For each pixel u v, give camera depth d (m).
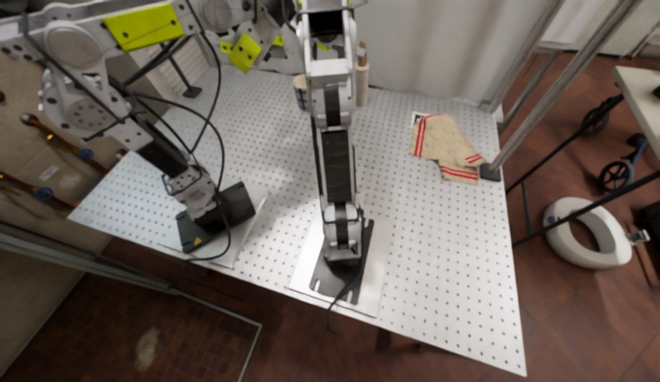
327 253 0.486
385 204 0.672
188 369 1.078
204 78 1.027
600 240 1.292
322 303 0.542
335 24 0.344
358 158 0.763
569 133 1.750
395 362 1.062
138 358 1.106
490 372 1.032
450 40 0.753
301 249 0.610
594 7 0.970
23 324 1.123
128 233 0.650
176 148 0.483
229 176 0.742
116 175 0.759
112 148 1.330
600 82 2.048
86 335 1.163
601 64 2.184
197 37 0.972
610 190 1.423
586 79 2.076
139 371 1.081
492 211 0.649
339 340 1.113
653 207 1.349
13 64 0.938
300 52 0.310
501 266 0.572
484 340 0.494
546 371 1.028
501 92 0.789
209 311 1.198
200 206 0.550
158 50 1.072
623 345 1.068
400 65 0.856
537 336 1.096
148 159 0.410
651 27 1.972
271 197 0.696
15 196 1.015
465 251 0.594
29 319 1.140
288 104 0.917
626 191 0.792
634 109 0.771
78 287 1.281
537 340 1.088
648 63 2.169
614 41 2.111
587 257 1.179
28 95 0.992
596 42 0.397
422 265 0.579
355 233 0.437
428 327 0.510
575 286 1.202
